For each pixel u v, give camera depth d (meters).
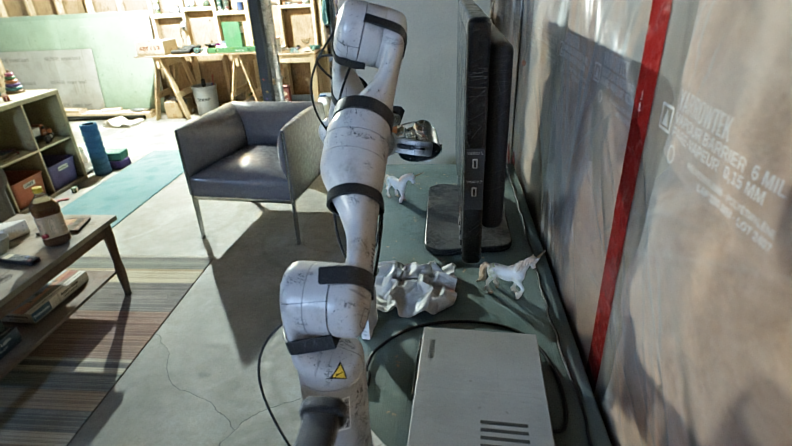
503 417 0.739
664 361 0.594
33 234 2.272
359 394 0.655
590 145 0.973
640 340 0.665
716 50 0.511
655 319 0.622
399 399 0.842
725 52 0.489
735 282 0.453
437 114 2.434
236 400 1.903
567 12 1.152
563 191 1.168
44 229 2.094
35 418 1.865
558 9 1.212
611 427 0.787
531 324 1.001
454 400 0.773
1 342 1.944
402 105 2.433
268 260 2.846
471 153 0.940
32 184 3.689
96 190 3.967
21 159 3.573
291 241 3.039
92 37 6.097
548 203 1.378
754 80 0.425
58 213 2.112
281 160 2.758
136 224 3.368
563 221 1.174
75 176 4.130
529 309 1.046
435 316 1.040
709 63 0.522
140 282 2.691
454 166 1.833
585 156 1.003
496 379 0.808
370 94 0.679
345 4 0.722
